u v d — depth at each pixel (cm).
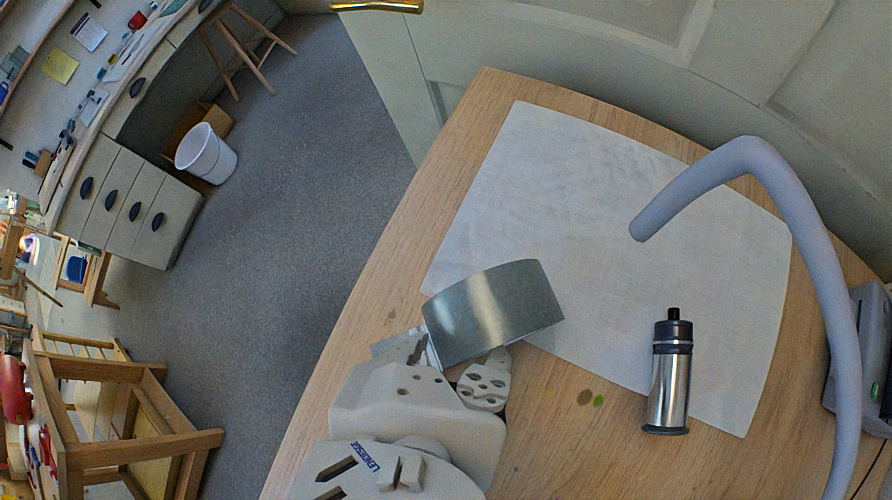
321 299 126.5
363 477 8.9
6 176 61.3
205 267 143.1
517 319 17.1
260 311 130.7
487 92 30.6
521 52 33.8
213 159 138.3
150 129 144.7
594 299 24.3
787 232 21.6
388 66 46.1
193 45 142.1
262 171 149.5
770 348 20.0
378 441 11.2
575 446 22.0
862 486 11.3
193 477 105.1
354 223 131.6
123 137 129.3
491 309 17.3
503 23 30.6
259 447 116.6
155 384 115.9
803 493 15.0
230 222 146.0
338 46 164.0
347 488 8.5
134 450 73.4
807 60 13.9
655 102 30.7
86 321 163.2
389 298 27.3
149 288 150.3
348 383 12.6
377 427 11.0
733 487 17.9
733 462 18.6
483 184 28.1
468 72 41.2
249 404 121.9
